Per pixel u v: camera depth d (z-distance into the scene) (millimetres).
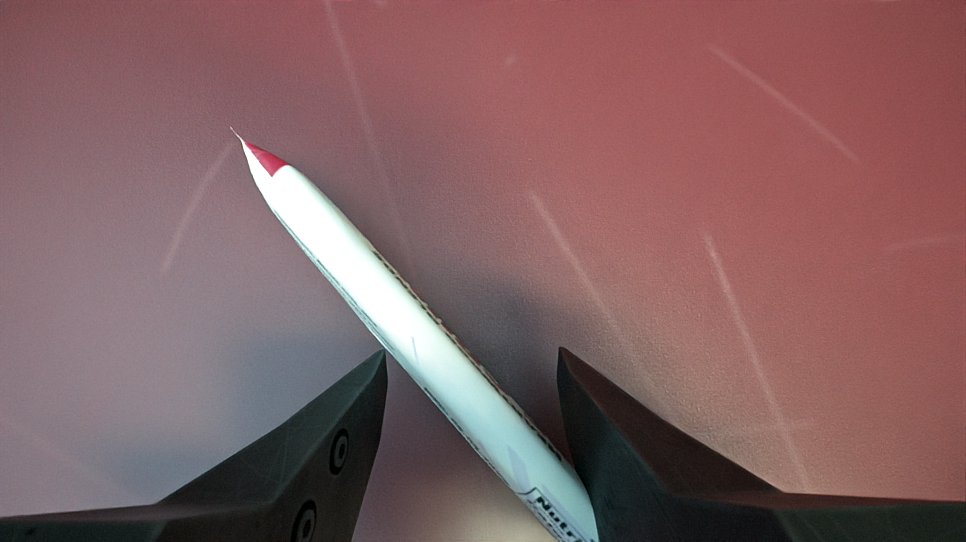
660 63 174
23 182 150
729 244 160
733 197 164
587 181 162
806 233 163
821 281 159
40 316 141
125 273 146
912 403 152
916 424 151
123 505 132
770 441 147
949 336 158
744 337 153
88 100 157
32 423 135
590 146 165
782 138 170
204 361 141
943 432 150
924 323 158
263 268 149
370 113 162
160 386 139
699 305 155
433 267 152
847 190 167
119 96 158
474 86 167
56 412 136
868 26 183
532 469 101
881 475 146
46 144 153
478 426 102
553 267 154
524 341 149
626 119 168
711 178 165
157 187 152
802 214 164
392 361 145
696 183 164
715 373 150
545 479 100
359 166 158
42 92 157
